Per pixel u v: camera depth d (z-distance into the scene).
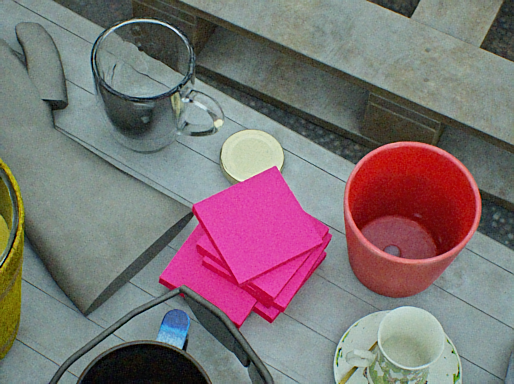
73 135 1.075
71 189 1.015
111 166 1.034
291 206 0.983
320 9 1.609
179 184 1.057
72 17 1.140
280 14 1.602
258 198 0.984
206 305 0.953
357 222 1.022
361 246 0.937
